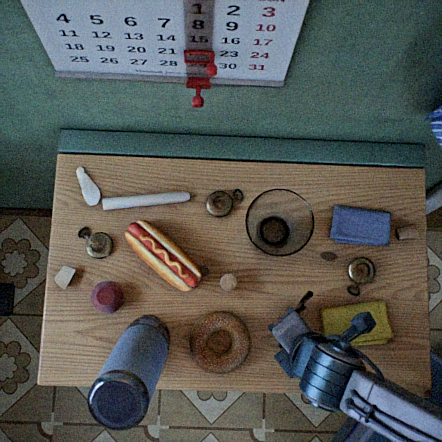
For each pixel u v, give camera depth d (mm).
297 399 1829
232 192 1117
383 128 1082
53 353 1058
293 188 1127
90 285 1082
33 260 1886
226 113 1039
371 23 741
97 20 741
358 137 1131
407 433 710
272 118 1054
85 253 1093
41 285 1872
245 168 1132
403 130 1088
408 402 718
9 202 1757
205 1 692
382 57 824
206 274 1092
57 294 1077
